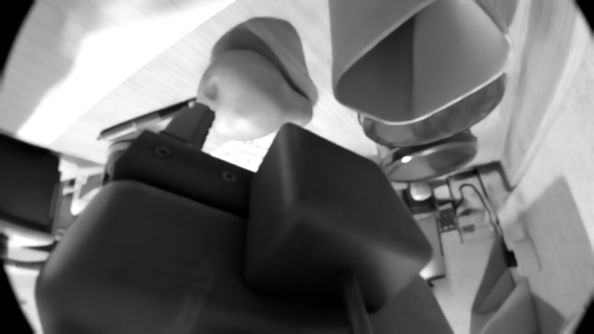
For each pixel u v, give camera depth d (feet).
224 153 1.173
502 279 3.463
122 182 0.175
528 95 0.883
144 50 0.580
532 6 0.605
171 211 0.175
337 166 0.194
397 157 0.917
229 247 0.176
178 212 0.178
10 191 0.917
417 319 0.210
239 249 0.179
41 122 0.728
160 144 0.230
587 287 0.848
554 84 0.657
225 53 0.617
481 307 3.504
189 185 0.208
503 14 0.650
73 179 7.961
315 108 0.959
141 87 0.743
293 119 0.769
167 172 0.207
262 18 0.603
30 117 0.695
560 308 1.303
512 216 2.245
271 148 0.219
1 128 0.762
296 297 0.166
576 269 0.971
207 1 0.500
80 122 0.834
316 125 1.066
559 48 0.558
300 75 0.794
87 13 0.465
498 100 0.615
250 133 0.632
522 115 1.021
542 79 0.724
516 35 0.724
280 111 0.654
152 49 0.582
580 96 0.630
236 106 0.588
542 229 1.406
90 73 0.606
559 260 1.205
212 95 0.609
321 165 0.180
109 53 0.565
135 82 0.721
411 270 0.165
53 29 0.472
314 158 0.184
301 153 0.180
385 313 0.198
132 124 0.858
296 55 0.721
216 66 0.602
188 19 0.530
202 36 0.623
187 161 0.231
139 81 0.720
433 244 2.460
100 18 0.482
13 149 0.965
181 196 0.197
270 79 0.607
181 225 0.171
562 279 1.202
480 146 1.500
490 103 0.631
